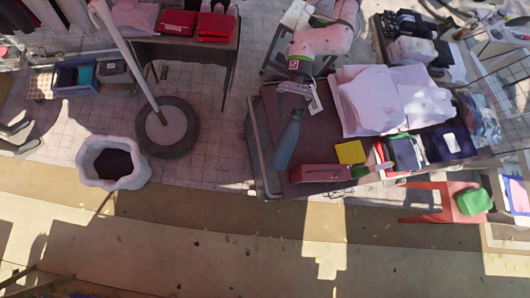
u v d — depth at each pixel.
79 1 1.141
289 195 1.035
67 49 1.761
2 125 1.740
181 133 1.784
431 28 1.356
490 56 1.859
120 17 1.130
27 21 1.207
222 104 1.835
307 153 1.096
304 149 1.103
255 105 1.378
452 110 1.056
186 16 1.178
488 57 1.730
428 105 1.050
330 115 1.158
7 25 1.251
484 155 1.084
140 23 1.106
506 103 1.561
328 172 0.931
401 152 0.964
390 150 1.003
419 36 1.359
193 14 1.185
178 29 1.150
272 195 1.069
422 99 1.064
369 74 1.023
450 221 1.293
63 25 1.299
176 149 1.716
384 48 1.372
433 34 1.324
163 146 1.734
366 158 1.086
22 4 1.169
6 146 1.654
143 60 1.718
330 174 0.928
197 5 1.294
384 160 1.034
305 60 0.842
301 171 0.937
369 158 1.086
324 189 1.041
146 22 1.114
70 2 1.146
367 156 1.089
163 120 1.687
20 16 1.163
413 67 1.162
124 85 1.876
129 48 1.278
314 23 1.437
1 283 1.180
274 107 1.171
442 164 1.071
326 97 1.191
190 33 1.164
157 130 1.784
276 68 1.894
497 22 1.579
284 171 1.070
